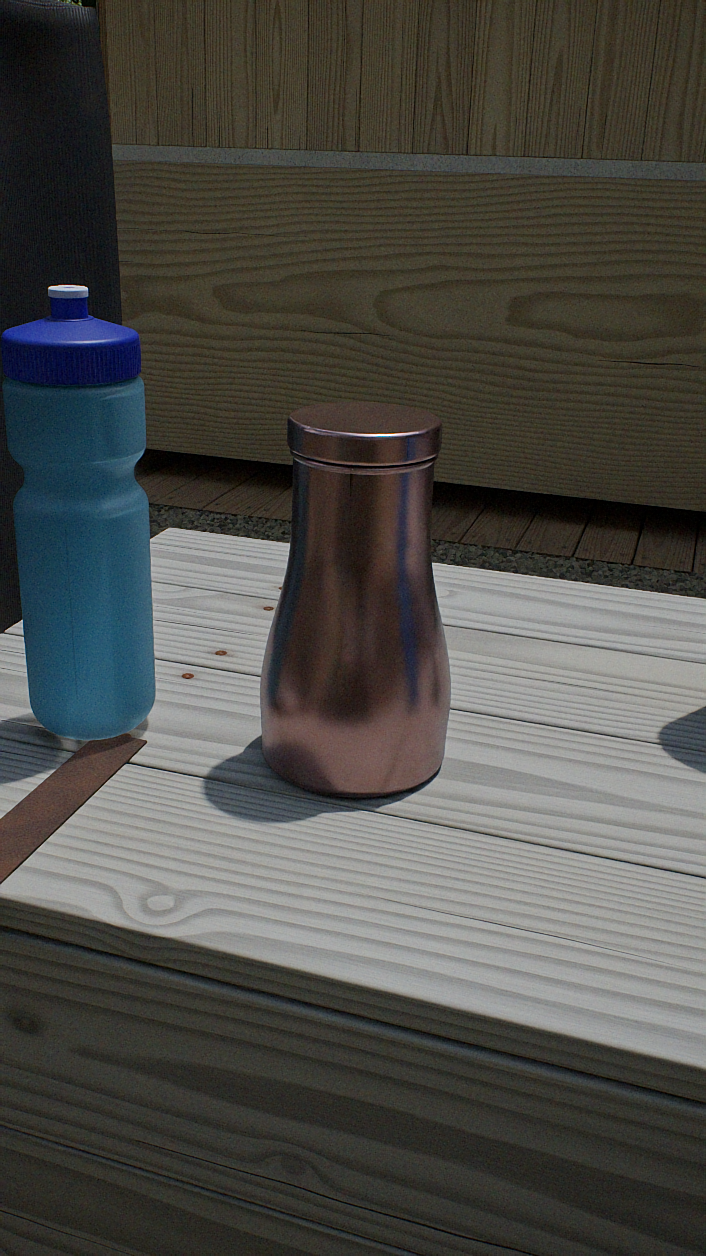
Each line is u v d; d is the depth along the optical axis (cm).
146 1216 58.5
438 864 56.9
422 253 288.1
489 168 275.8
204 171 297.9
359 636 59.1
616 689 76.3
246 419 319.7
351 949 50.6
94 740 67.2
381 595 58.9
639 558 281.5
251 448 322.5
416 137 278.5
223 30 283.5
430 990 48.3
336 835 59.0
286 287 302.3
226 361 315.3
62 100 101.3
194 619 85.5
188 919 52.2
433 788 63.7
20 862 55.7
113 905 53.0
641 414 285.6
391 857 57.3
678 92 257.5
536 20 261.1
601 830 60.2
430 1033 49.0
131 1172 57.6
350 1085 50.7
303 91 282.8
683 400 281.3
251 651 80.3
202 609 87.4
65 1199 60.1
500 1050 47.6
